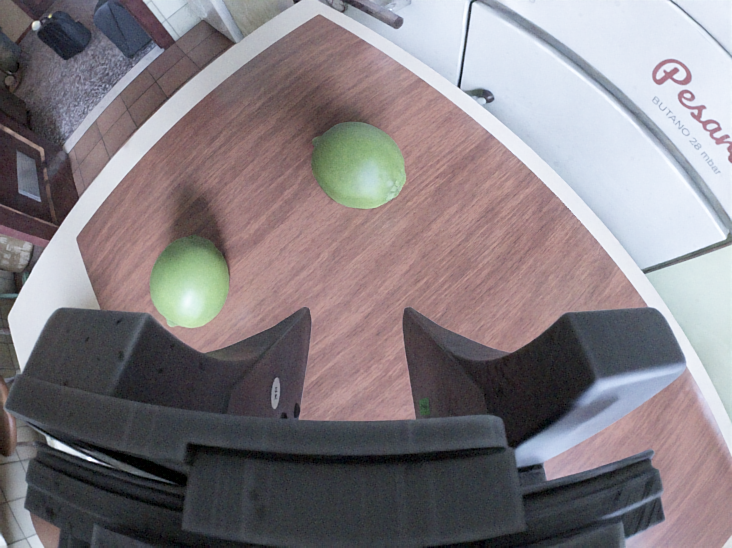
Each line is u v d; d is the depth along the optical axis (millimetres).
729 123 131
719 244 211
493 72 329
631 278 223
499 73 323
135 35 1282
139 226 294
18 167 862
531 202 245
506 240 243
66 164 1250
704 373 195
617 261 228
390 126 273
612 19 163
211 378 52
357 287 252
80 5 1884
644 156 232
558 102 284
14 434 578
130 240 293
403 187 261
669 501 176
